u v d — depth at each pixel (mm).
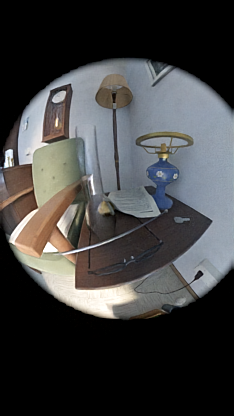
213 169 155
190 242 116
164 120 289
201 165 195
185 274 219
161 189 260
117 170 613
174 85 122
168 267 354
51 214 98
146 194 364
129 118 668
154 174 217
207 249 157
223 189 130
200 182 211
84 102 447
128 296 195
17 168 246
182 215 203
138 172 732
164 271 333
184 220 179
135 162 759
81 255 107
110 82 222
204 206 200
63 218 330
